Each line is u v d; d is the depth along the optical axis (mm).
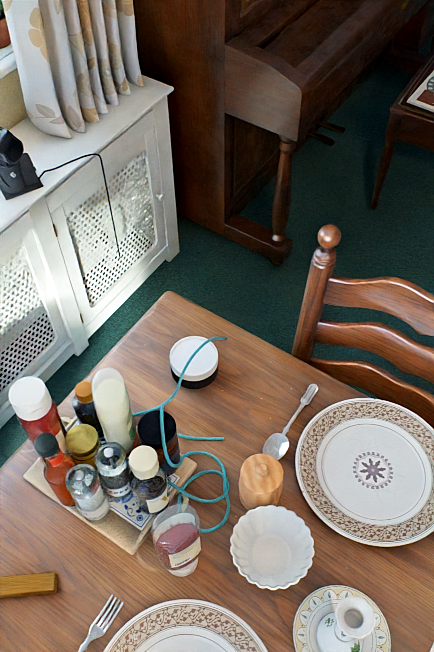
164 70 1987
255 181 2467
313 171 2683
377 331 1140
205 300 2277
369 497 1048
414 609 954
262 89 1811
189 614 936
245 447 1114
